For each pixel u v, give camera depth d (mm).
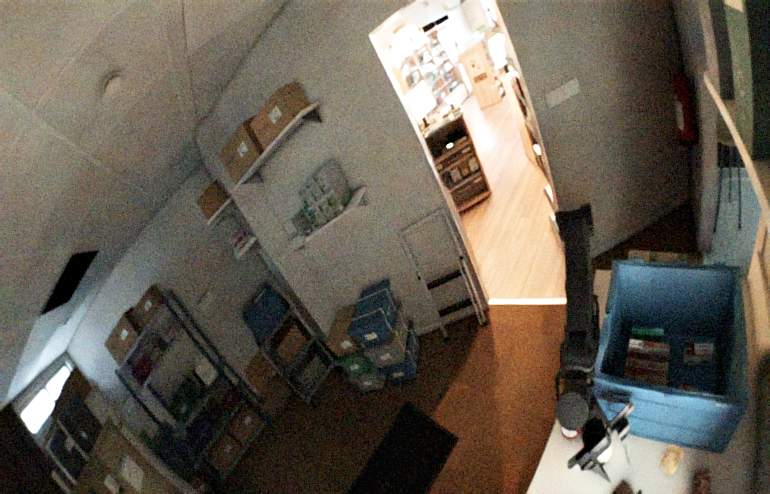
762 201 94
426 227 2043
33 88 225
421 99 3337
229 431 2611
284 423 2811
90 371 1775
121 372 2078
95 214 1114
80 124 571
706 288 354
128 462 1015
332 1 1427
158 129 1322
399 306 2332
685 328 437
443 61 8081
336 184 1843
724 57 153
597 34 1172
